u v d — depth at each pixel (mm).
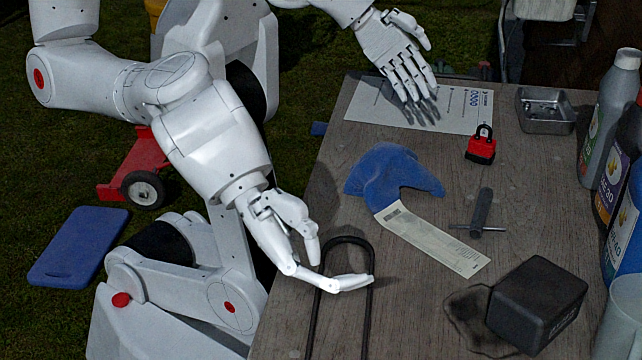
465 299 908
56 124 2928
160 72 735
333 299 906
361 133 1274
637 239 858
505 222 1050
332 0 1059
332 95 3179
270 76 1189
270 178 1289
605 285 935
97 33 3754
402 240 1011
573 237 1021
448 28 3871
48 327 1954
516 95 1356
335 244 996
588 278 946
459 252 987
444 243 1004
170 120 676
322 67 3424
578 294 808
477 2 4158
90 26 914
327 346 838
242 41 1105
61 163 2653
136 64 813
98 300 1549
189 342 1428
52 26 875
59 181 2568
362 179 1087
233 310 1347
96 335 1603
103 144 2794
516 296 802
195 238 1611
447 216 1061
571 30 1988
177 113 678
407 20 1049
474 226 1007
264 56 1156
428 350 834
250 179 669
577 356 830
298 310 889
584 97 1402
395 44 1102
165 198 2379
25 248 2238
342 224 1042
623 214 888
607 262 928
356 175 1084
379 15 1090
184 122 671
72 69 866
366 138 1259
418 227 1036
